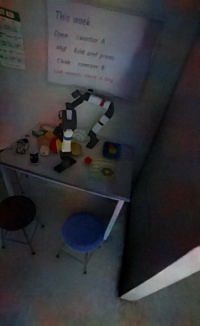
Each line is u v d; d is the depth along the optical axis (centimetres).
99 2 98.5
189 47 103.2
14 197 120.7
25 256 126.5
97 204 189.8
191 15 94.2
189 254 53.2
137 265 100.2
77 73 129.4
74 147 128.1
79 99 128.0
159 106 134.5
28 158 119.7
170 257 63.8
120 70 121.9
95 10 100.4
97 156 139.3
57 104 152.0
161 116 139.5
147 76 121.5
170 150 103.5
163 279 73.1
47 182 201.5
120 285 120.8
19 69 136.0
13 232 140.7
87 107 148.6
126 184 117.9
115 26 103.5
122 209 190.7
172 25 98.2
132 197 190.3
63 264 128.4
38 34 116.1
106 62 120.0
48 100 150.9
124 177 123.9
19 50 125.7
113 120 151.7
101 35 108.5
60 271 123.3
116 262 138.5
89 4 99.0
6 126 179.9
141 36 104.2
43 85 142.2
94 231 112.5
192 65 94.5
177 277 68.6
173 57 108.9
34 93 148.6
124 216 182.9
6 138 191.4
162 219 85.8
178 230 65.0
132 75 122.5
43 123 168.2
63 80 135.3
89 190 109.0
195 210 57.0
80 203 186.1
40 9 106.8
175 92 119.9
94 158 135.4
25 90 148.1
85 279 122.1
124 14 98.7
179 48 104.7
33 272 118.2
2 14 113.4
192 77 90.3
